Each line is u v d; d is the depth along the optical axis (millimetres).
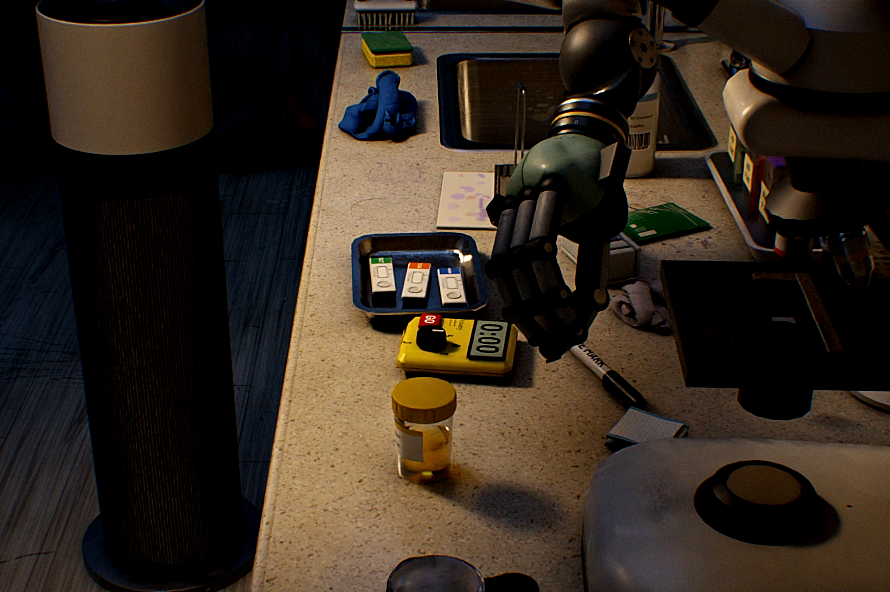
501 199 1117
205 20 2062
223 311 2253
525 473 1046
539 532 981
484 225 1441
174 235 2108
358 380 1168
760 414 839
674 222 1438
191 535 2346
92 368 2227
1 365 3053
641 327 1248
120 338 2171
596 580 863
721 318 822
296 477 1041
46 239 3641
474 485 1032
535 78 1968
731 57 1888
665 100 1853
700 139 1672
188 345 2197
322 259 1377
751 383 771
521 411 1125
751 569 834
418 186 1545
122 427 2244
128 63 1971
